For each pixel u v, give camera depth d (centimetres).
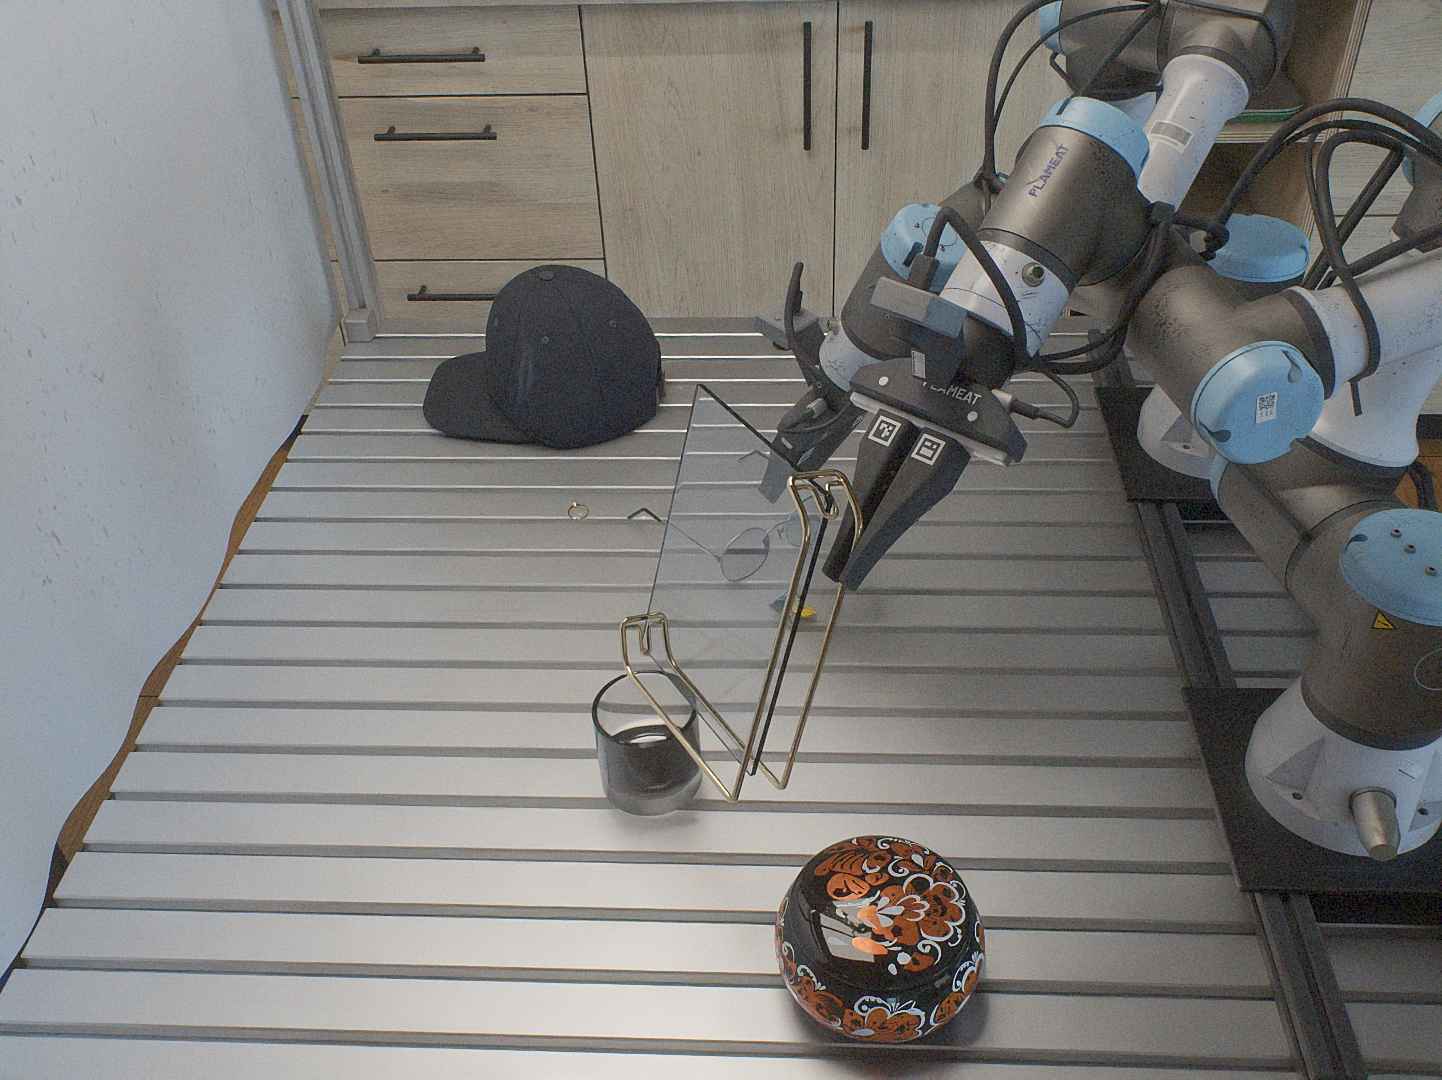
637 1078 80.9
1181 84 94.3
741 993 85.1
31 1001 86.2
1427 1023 82.1
